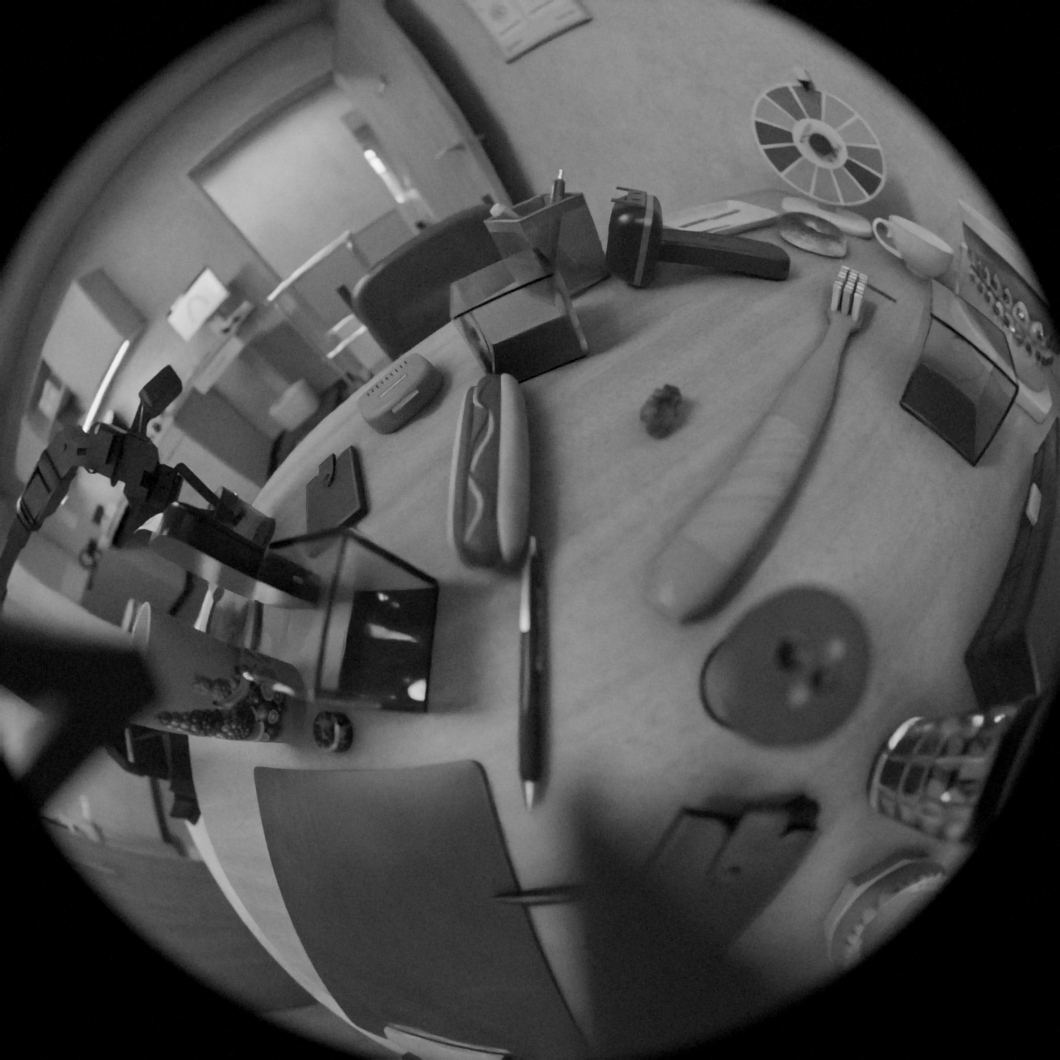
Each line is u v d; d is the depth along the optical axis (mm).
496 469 195
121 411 1362
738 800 95
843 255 200
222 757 209
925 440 115
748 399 185
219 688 143
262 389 1971
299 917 101
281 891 117
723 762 108
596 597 169
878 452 131
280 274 2384
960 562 80
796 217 223
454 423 280
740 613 136
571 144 663
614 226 231
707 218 323
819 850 60
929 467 109
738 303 228
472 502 186
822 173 178
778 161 213
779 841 65
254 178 1525
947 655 68
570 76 394
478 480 190
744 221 293
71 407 969
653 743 125
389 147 1243
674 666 138
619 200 212
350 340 1502
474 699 166
